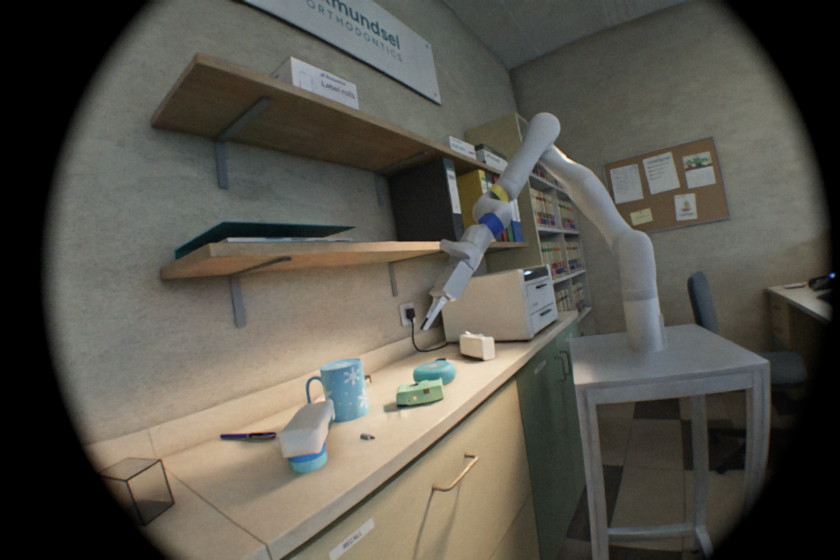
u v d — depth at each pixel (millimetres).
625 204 2641
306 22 1125
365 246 844
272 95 713
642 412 2313
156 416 652
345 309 1130
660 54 2398
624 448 1919
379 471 527
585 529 1353
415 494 600
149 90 713
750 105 2098
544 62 2903
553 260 2138
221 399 773
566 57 2796
